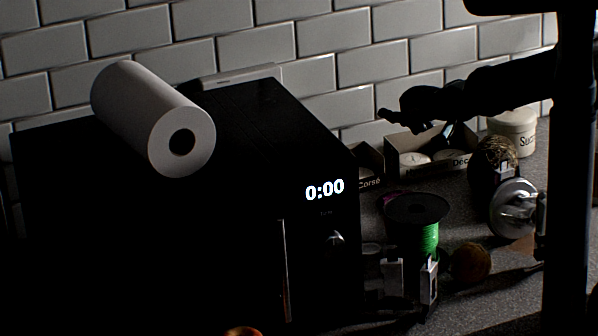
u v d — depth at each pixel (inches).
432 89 71.56
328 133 68.63
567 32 46.16
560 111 47.87
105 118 67.94
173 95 64.46
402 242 73.73
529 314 69.12
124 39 78.12
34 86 76.99
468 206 81.60
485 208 75.68
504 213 74.50
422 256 73.89
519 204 74.89
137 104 64.64
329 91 85.72
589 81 47.10
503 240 77.04
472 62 89.46
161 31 78.91
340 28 83.94
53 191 64.20
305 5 82.18
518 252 75.56
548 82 59.71
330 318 70.27
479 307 70.16
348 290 69.01
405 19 85.66
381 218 80.92
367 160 87.07
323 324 69.75
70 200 63.09
